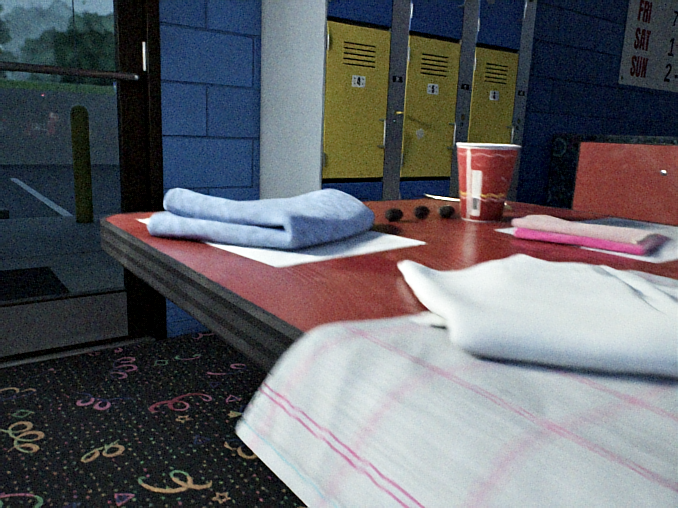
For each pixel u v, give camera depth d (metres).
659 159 1.214
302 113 2.124
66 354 2.126
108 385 1.903
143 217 0.742
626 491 0.192
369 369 0.288
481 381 0.275
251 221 0.574
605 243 0.638
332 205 0.681
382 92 2.164
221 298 0.427
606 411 0.256
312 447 0.273
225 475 1.438
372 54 2.101
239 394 1.876
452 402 0.252
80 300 2.144
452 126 2.414
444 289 0.403
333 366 0.301
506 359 0.313
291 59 2.152
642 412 0.258
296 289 0.438
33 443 1.546
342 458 0.258
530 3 2.552
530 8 2.558
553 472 0.206
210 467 1.469
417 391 0.264
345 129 2.098
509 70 2.553
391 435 0.250
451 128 2.413
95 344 2.211
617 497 0.190
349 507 0.242
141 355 2.159
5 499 1.315
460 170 0.828
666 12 4.068
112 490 1.362
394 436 0.249
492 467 0.216
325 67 1.998
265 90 2.333
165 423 1.676
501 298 0.394
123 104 2.101
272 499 1.353
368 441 0.255
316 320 0.368
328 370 0.300
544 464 0.210
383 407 0.263
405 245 0.622
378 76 2.139
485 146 0.785
